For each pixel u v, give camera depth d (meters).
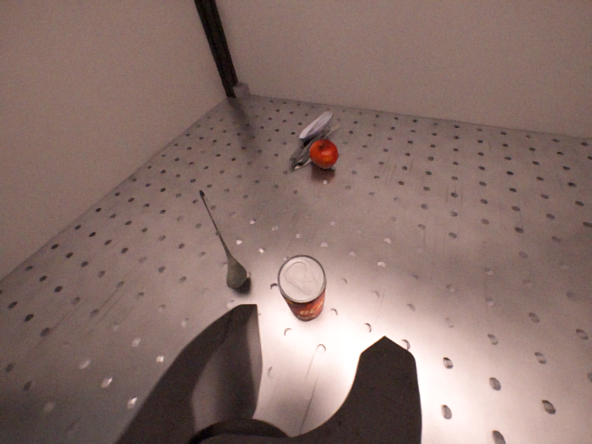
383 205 0.408
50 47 0.353
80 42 0.383
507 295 0.298
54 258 0.399
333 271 0.340
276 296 0.324
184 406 0.073
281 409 0.247
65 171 0.415
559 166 0.430
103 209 0.465
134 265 0.376
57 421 0.258
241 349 0.115
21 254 0.394
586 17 0.352
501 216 0.373
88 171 0.448
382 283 0.322
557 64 0.404
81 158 0.432
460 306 0.295
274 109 0.661
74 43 0.376
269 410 0.248
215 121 0.647
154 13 0.473
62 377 0.284
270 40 0.576
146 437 0.065
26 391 0.279
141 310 0.328
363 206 0.411
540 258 0.325
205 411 0.087
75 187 0.436
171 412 0.071
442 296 0.305
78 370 0.288
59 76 0.372
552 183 0.406
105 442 0.243
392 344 0.106
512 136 0.495
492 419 0.228
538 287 0.301
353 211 0.406
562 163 0.434
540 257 0.326
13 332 0.325
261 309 0.315
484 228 0.362
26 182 0.373
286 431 0.236
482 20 0.400
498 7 0.381
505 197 0.396
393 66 0.510
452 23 0.418
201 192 0.389
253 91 0.722
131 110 0.487
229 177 0.492
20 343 0.314
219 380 0.099
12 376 0.290
